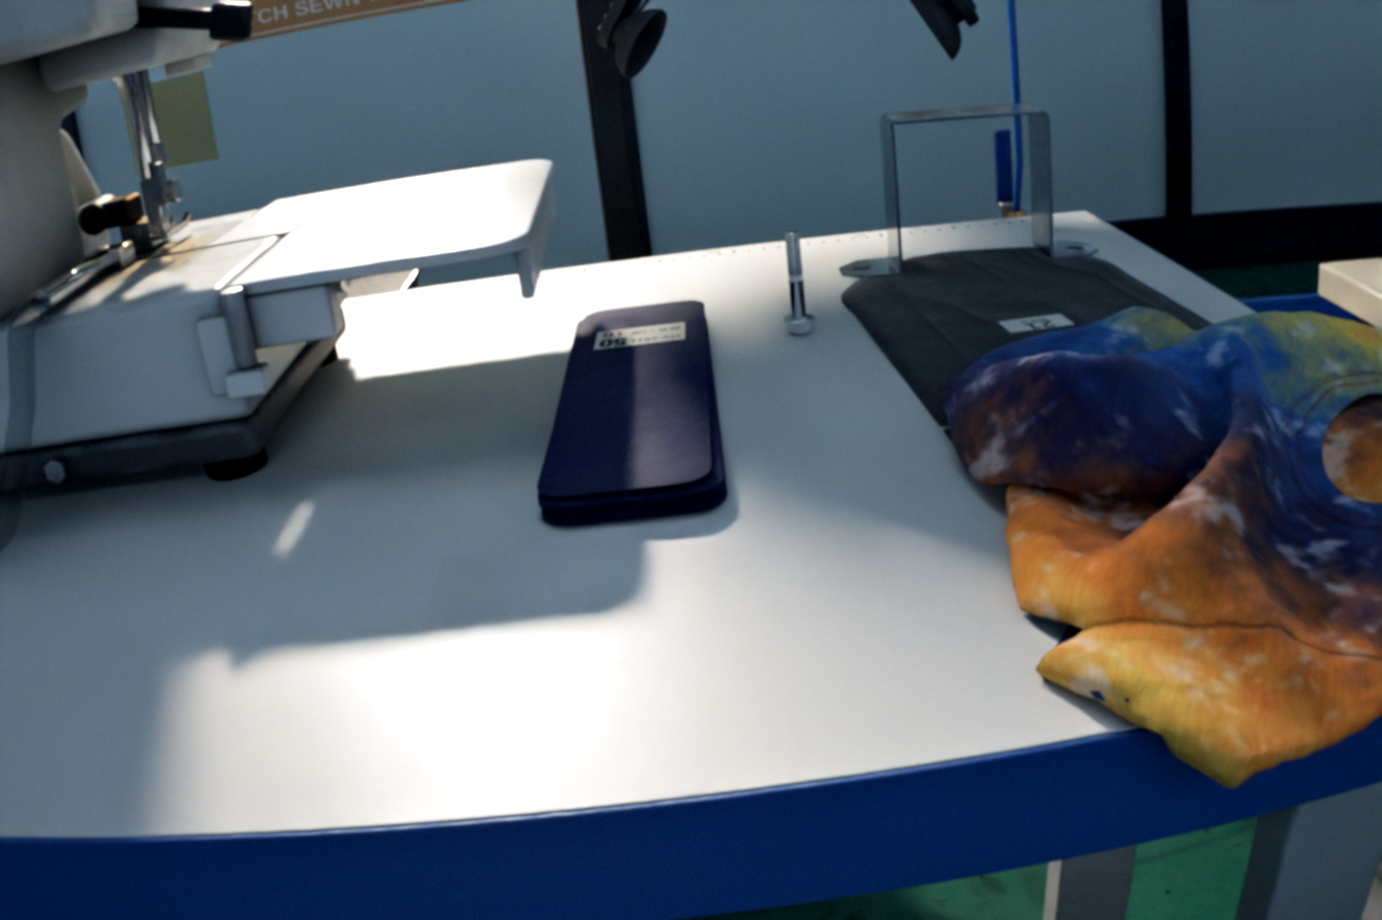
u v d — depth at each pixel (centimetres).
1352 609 30.7
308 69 290.6
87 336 46.7
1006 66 299.9
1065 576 32.8
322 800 29.2
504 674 34.1
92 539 46.3
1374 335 44.3
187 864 28.3
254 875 28.5
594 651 34.8
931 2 52.8
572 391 52.4
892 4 292.5
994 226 77.1
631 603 37.2
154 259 55.1
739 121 302.7
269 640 37.2
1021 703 29.9
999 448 39.9
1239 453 34.9
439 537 43.1
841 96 301.4
